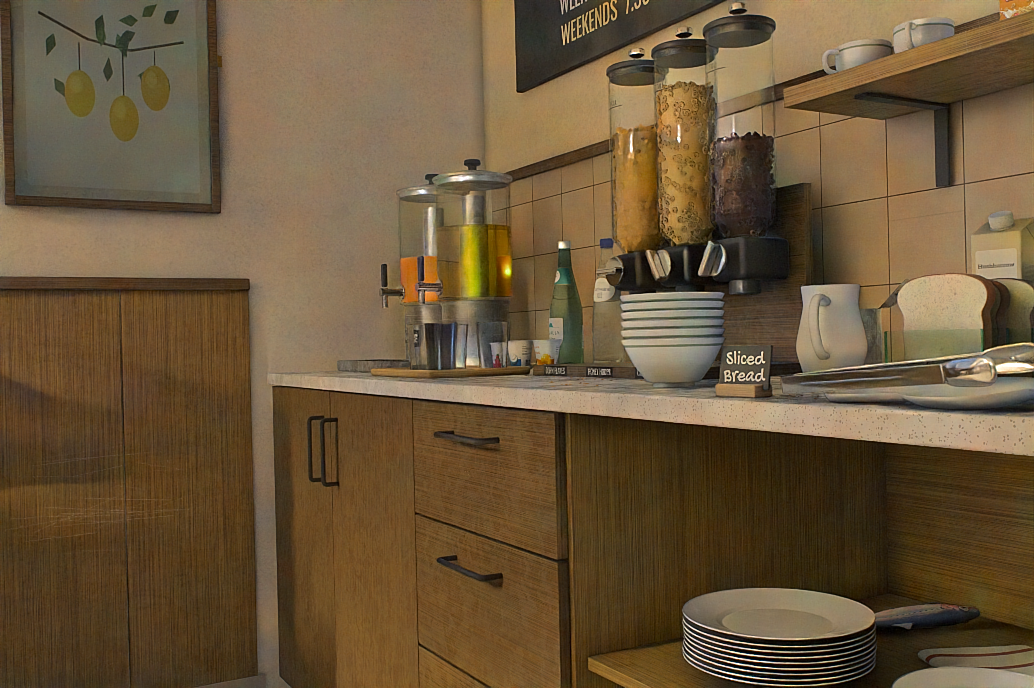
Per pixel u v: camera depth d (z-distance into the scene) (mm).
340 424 2193
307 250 2763
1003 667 1317
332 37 2804
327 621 2300
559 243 2350
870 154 1759
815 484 1654
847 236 1808
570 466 1420
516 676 1531
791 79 1907
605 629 1446
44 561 2423
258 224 2697
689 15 2176
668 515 1504
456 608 1708
